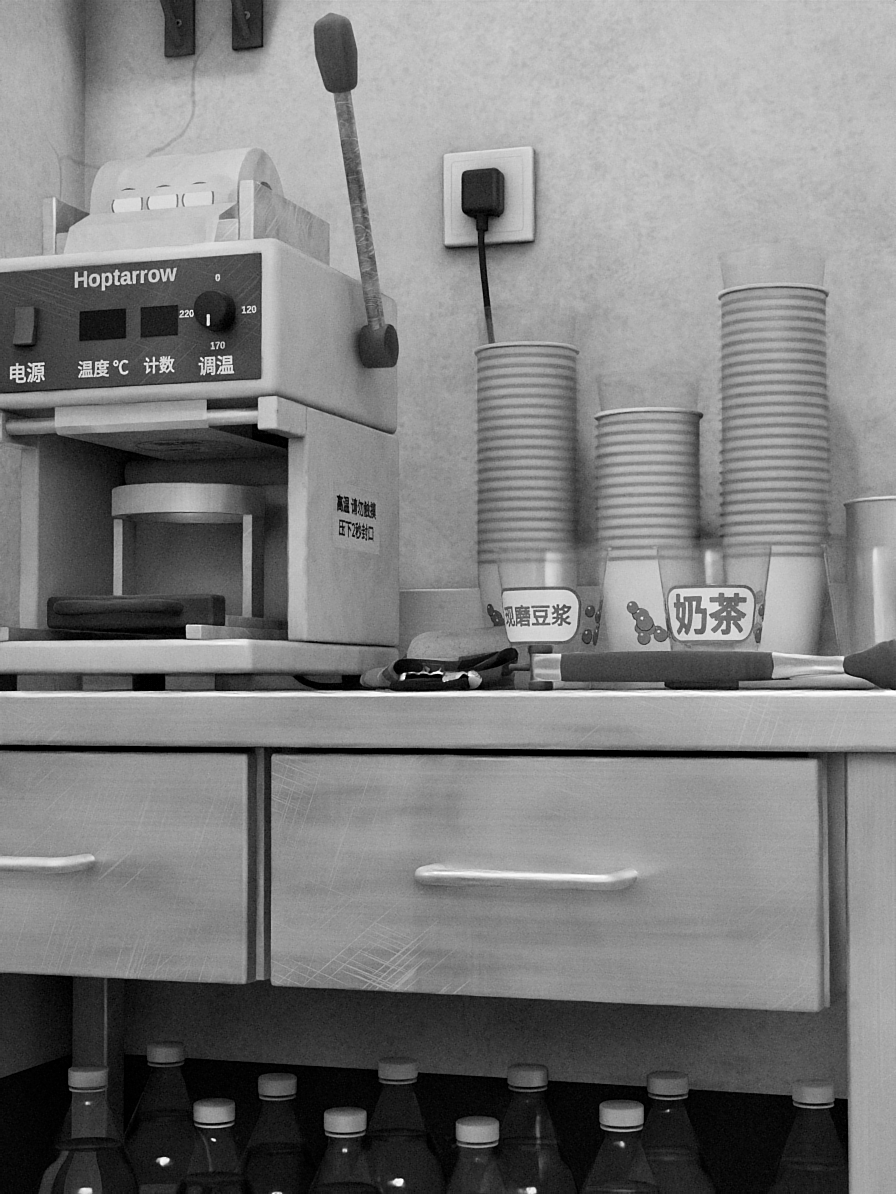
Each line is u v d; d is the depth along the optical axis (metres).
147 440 1.559
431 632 1.618
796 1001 1.183
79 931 1.333
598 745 1.215
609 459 1.676
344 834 1.277
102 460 1.681
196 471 1.687
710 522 1.767
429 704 1.250
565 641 1.510
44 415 1.568
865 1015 1.188
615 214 1.806
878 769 1.191
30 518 1.583
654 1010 1.765
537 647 1.326
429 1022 1.830
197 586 1.701
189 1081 1.903
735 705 1.190
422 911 1.258
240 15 1.903
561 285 1.819
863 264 1.734
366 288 1.592
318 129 1.901
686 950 1.205
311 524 1.517
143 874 1.320
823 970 1.191
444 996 1.826
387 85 1.881
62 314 1.517
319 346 1.538
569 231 1.819
